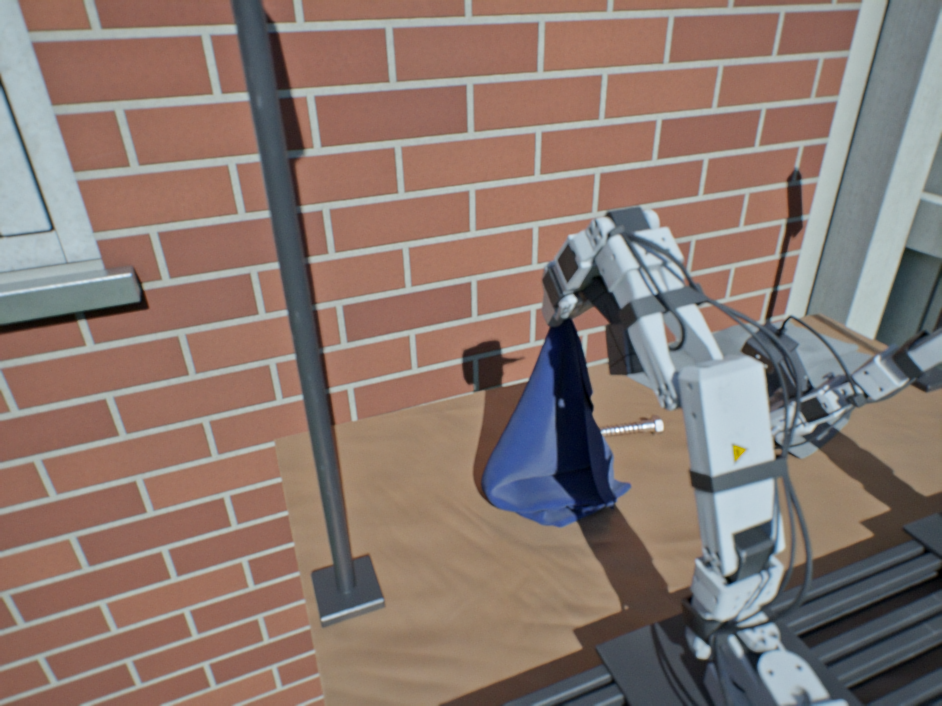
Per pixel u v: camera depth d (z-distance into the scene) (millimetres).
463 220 883
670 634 528
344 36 721
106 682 999
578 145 901
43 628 912
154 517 902
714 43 913
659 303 460
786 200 1109
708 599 448
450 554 655
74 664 960
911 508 700
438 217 866
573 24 819
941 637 548
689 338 471
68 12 617
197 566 968
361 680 537
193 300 787
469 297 943
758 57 953
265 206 771
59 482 824
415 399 988
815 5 952
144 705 1051
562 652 556
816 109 1043
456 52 778
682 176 997
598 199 955
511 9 780
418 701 520
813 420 683
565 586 617
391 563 646
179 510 912
